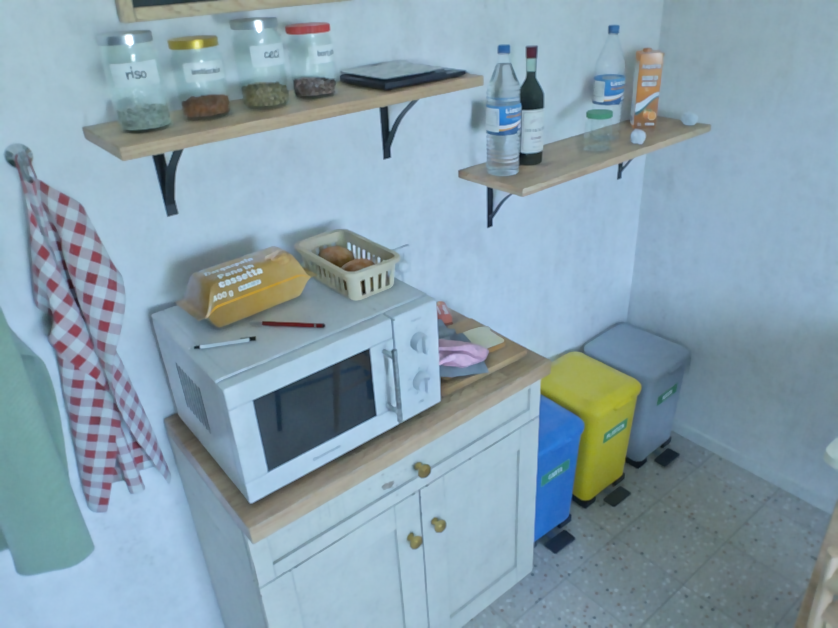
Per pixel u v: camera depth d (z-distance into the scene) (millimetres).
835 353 2043
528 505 1827
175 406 1487
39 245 1136
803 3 1790
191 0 1198
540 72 1853
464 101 1714
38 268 1146
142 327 1373
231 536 1310
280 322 1246
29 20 1072
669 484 2389
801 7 1797
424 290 1861
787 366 2180
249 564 1264
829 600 1205
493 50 1716
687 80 2117
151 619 1653
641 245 2472
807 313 2069
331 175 1536
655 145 1914
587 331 2488
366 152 1576
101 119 1189
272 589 1297
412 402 1385
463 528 1673
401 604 1615
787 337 2147
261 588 1278
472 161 1806
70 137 1167
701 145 2154
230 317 1243
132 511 1511
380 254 1393
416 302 1315
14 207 1150
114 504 1475
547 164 1783
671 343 2409
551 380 2240
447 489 1556
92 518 1453
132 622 1619
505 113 1631
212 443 1274
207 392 1167
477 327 1686
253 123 1141
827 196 1908
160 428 1482
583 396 2152
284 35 1349
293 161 1461
